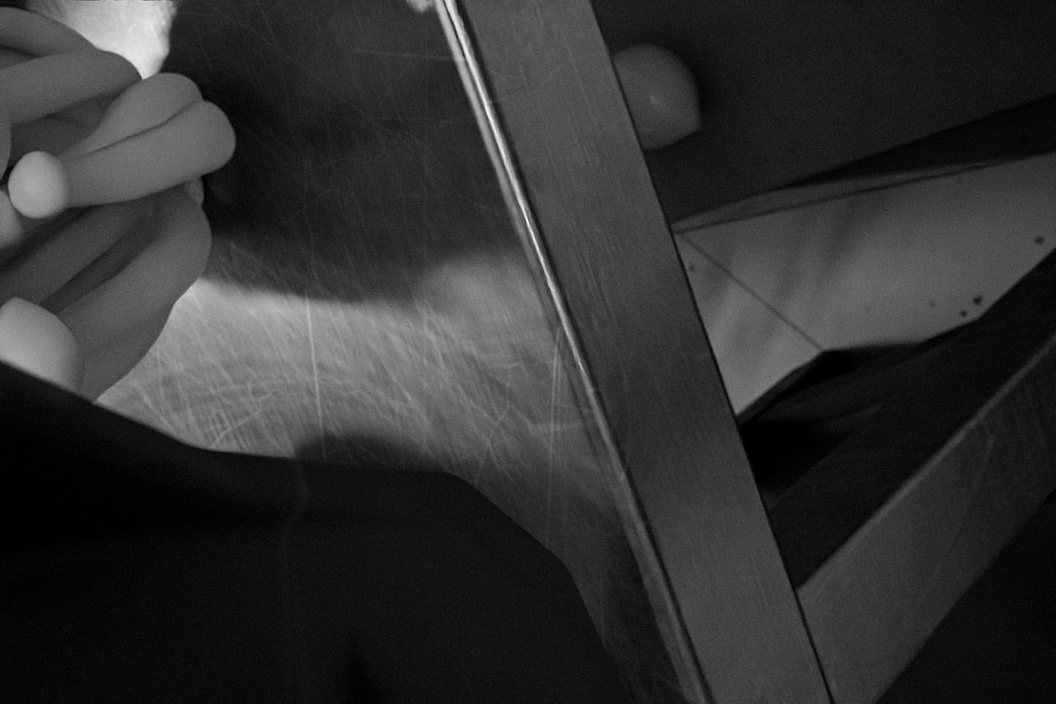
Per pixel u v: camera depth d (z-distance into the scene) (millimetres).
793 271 1349
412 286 332
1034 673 1049
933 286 1284
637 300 329
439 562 101
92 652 68
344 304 344
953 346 543
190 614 76
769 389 1324
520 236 312
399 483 104
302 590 86
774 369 1393
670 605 326
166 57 348
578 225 319
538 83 316
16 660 64
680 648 327
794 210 1329
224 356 371
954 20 910
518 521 338
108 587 72
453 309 328
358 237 335
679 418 333
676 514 329
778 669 346
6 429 58
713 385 342
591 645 111
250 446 377
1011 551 1027
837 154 979
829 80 965
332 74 324
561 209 316
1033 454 500
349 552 93
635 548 324
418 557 100
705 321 1415
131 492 71
